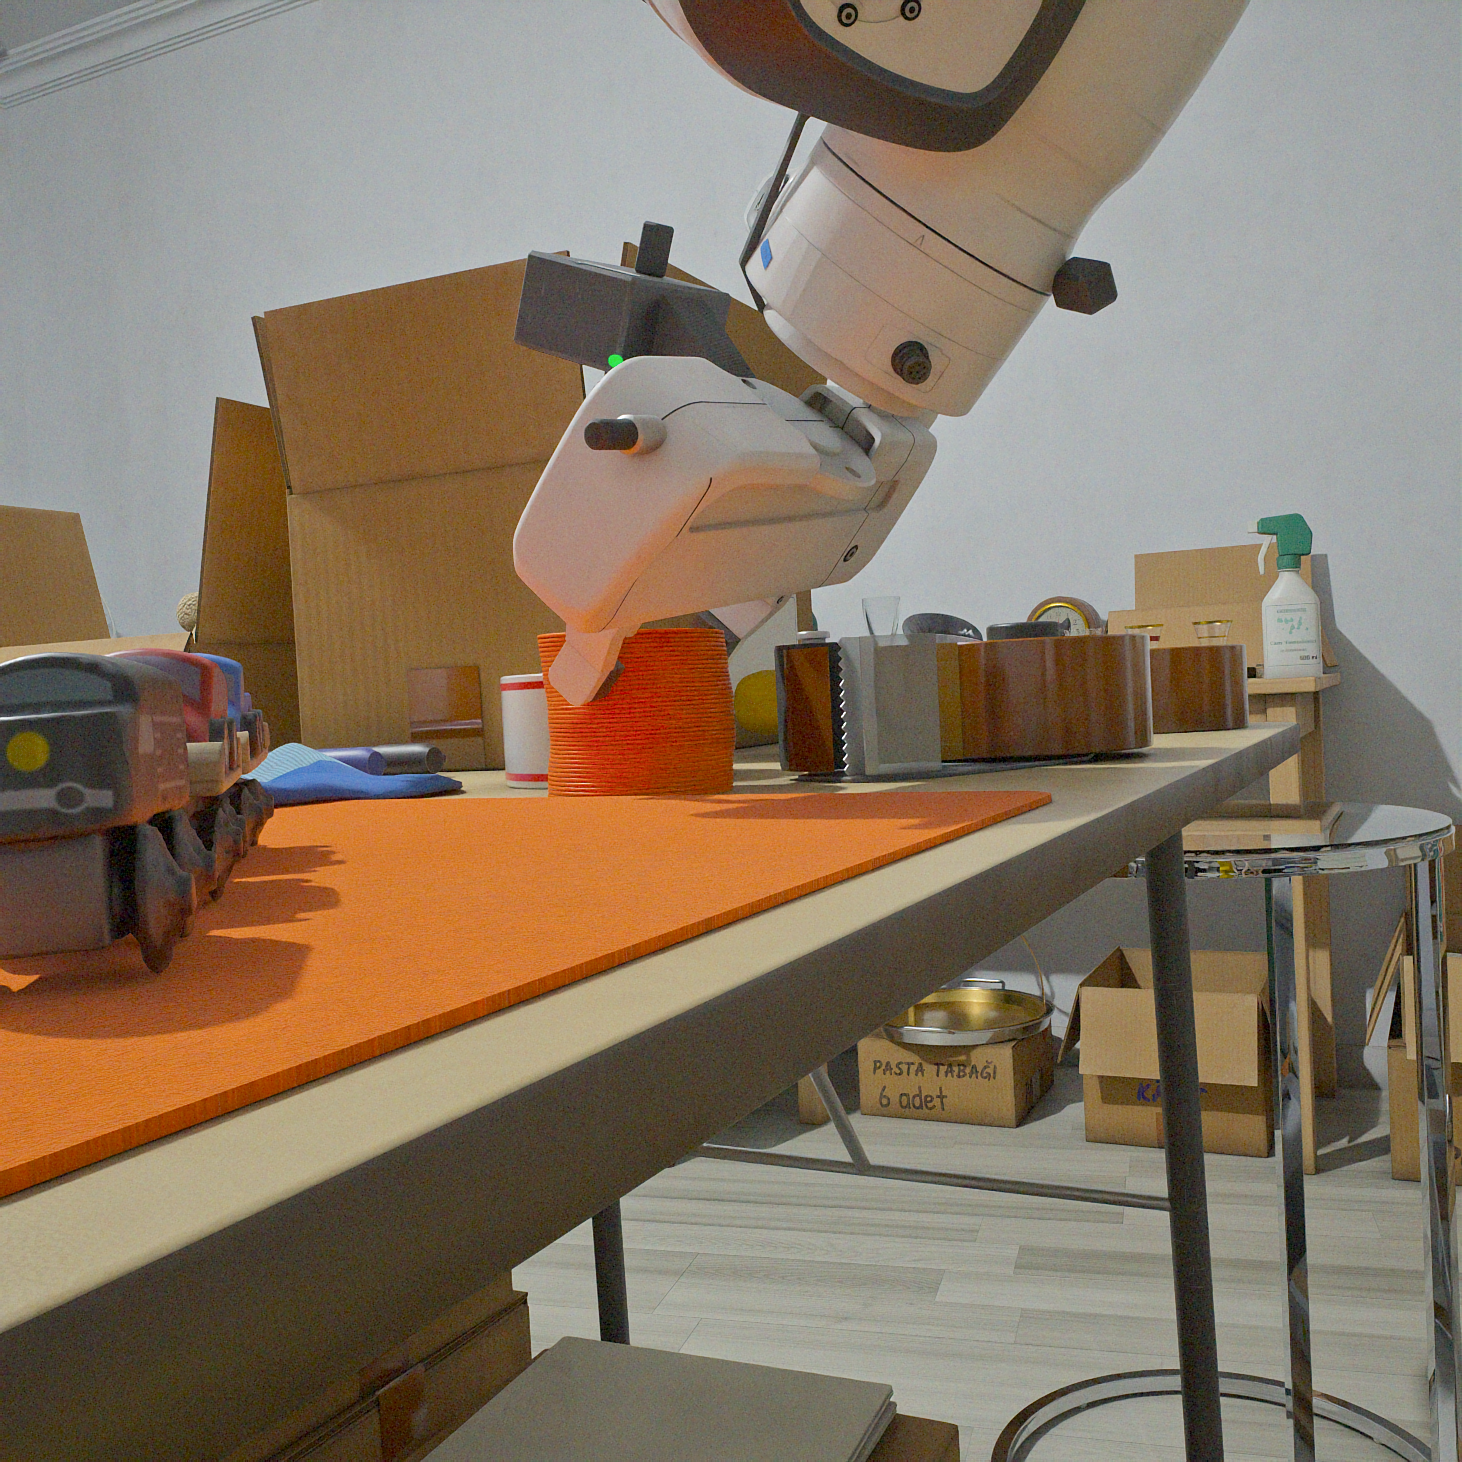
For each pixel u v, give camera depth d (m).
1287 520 2.098
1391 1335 1.608
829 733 0.548
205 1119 0.134
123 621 3.898
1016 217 0.411
